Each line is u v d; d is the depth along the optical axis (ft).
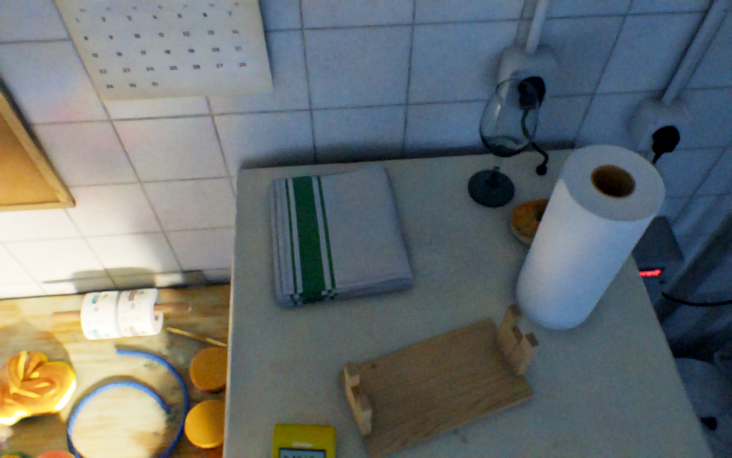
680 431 2.533
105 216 3.674
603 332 2.788
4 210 3.458
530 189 3.267
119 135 3.143
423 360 2.651
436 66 2.970
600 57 3.023
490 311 2.840
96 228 3.761
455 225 3.121
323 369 2.661
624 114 3.377
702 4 2.820
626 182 2.248
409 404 2.538
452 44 2.871
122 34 2.564
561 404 2.590
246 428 2.508
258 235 3.063
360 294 2.875
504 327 2.569
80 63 2.758
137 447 3.722
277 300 2.824
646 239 3.531
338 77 2.968
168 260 4.125
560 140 3.504
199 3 2.480
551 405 2.587
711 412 4.153
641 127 3.306
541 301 2.669
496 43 2.891
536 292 2.658
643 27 2.897
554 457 2.463
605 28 2.880
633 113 3.378
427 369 2.628
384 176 3.147
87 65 2.674
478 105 3.213
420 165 3.351
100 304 3.852
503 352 2.666
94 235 3.818
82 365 4.018
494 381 2.602
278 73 2.912
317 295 2.827
